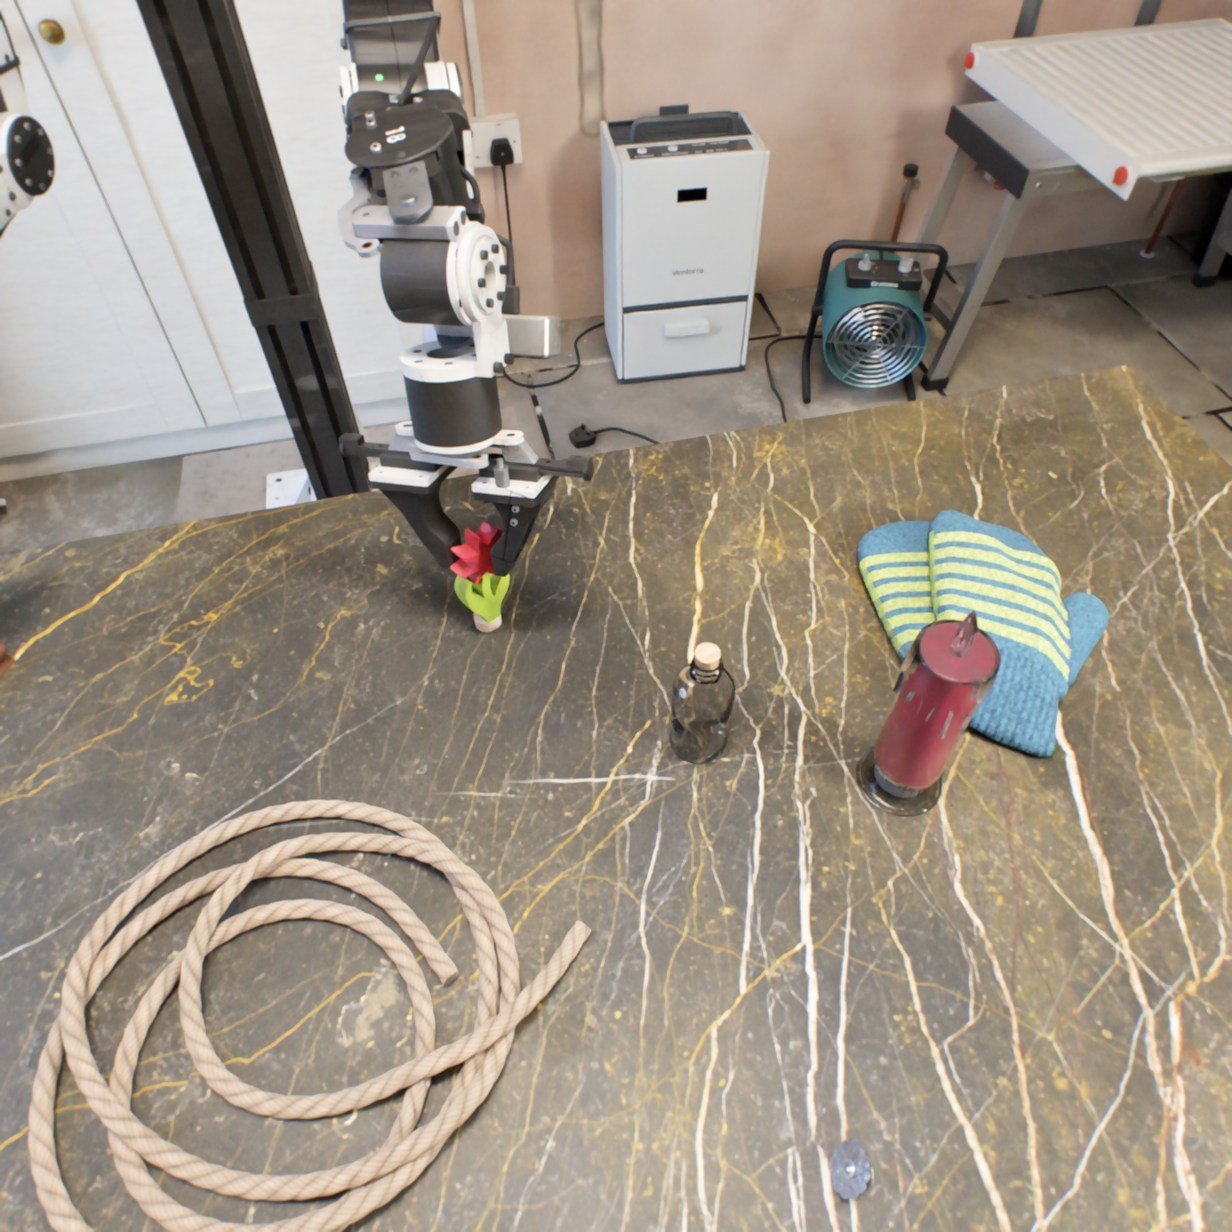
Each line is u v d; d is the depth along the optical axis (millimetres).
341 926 535
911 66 1974
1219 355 2131
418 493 581
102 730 624
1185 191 2394
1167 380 2071
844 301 1855
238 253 793
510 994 499
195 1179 445
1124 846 564
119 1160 450
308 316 850
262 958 523
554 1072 484
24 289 1588
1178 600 692
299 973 518
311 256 1663
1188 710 628
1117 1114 469
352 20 625
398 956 513
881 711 629
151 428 1842
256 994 510
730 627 678
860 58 1935
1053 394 857
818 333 2202
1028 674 606
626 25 1780
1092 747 610
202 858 563
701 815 580
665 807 583
